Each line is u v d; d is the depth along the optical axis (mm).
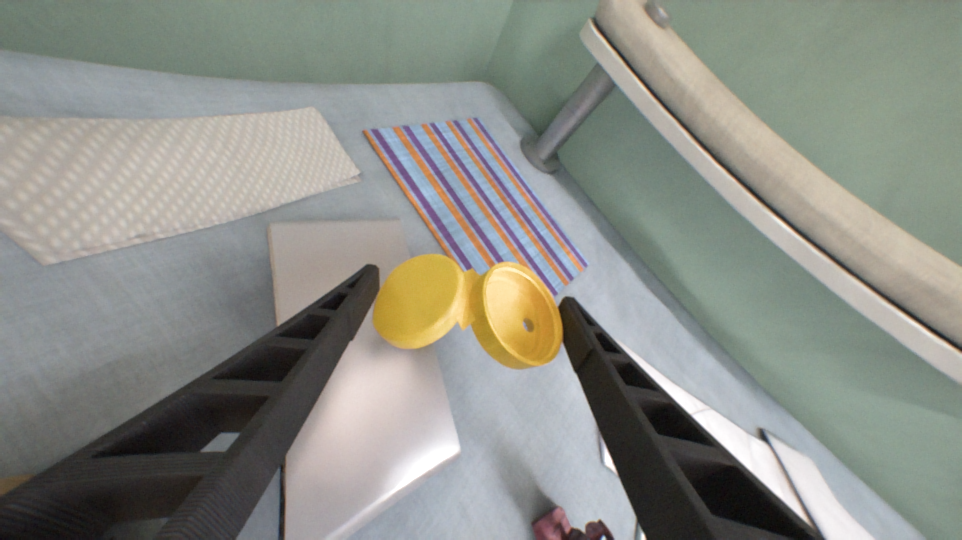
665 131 240
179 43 221
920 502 343
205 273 152
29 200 140
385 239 163
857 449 349
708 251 337
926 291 207
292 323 65
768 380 366
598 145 366
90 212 145
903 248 206
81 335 129
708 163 232
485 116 349
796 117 258
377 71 322
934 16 218
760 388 345
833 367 322
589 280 299
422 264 100
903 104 233
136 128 165
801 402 356
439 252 225
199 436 54
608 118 345
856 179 256
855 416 334
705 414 279
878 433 331
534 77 388
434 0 301
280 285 129
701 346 335
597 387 74
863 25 230
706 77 235
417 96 303
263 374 62
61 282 134
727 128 218
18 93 159
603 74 268
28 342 125
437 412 135
